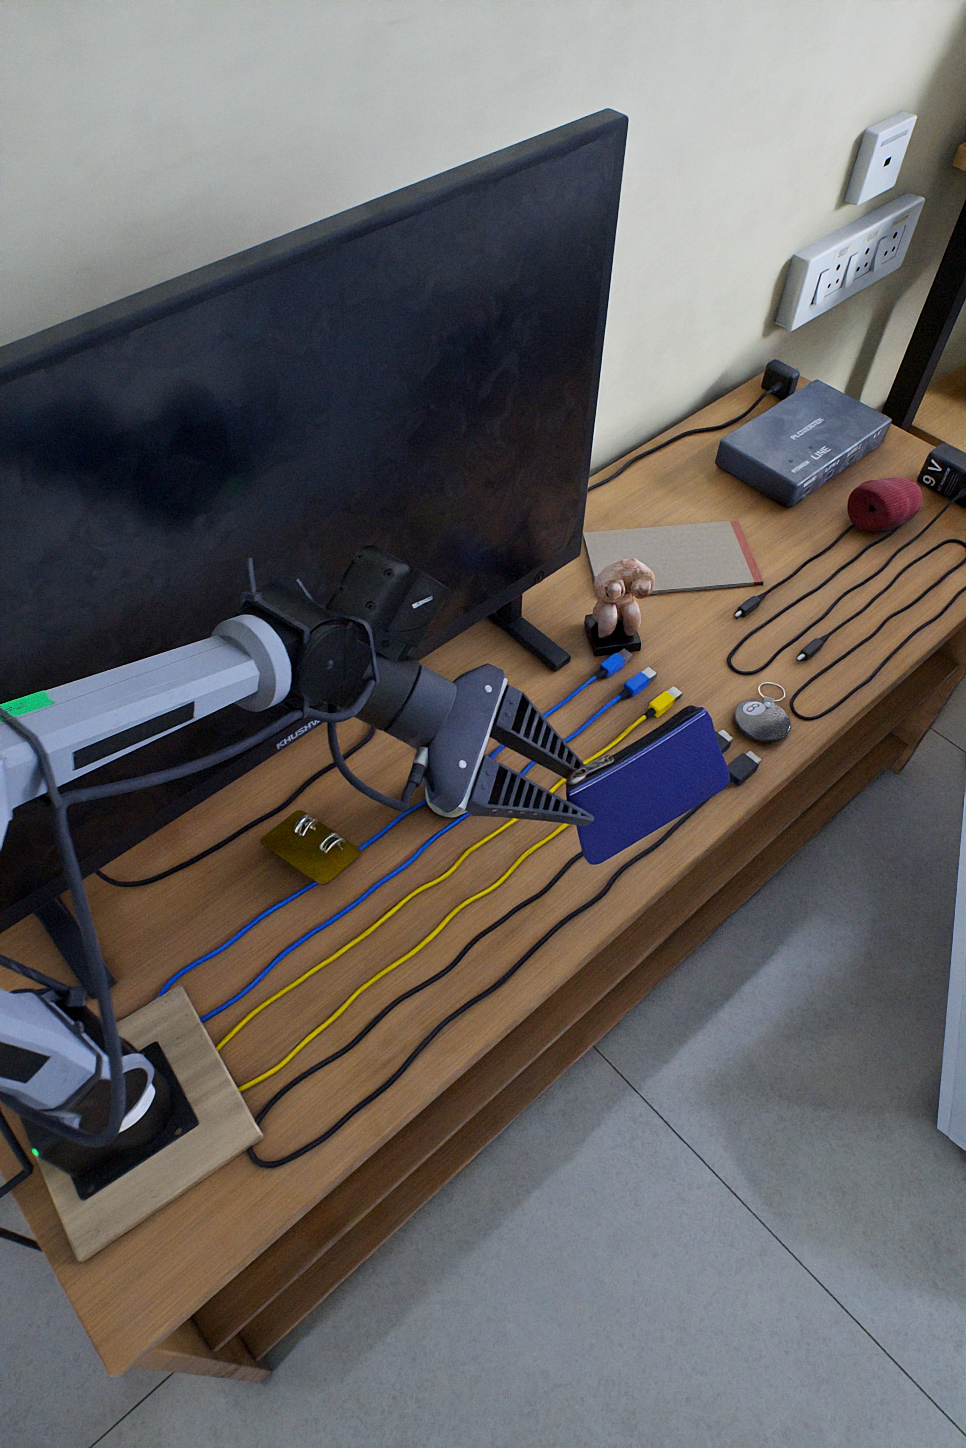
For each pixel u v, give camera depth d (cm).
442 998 77.8
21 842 70.9
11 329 62.1
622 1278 113.4
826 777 123.2
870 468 118.3
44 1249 67.0
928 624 102.2
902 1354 108.6
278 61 62.9
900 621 102.7
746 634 101.7
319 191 70.9
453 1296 112.4
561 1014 104.6
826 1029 131.3
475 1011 77.2
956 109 126.2
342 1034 76.1
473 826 87.6
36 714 43.5
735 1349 109.0
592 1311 111.4
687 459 119.5
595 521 112.6
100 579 60.9
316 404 64.0
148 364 53.8
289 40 62.6
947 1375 107.4
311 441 65.7
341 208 73.0
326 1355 109.0
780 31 93.8
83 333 50.5
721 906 134.1
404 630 61.9
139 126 59.6
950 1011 108.5
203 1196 69.0
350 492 71.5
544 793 67.5
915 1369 107.7
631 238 98.1
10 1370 108.2
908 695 131.2
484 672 68.3
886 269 135.2
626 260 99.7
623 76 83.8
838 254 123.2
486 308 69.2
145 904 83.1
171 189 63.4
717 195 103.2
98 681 46.8
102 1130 60.6
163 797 79.0
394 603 60.4
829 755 125.2
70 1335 110.2
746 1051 129.6
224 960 79.9
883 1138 122.7
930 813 152.1
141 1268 66.2
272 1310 105.0
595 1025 124.0
